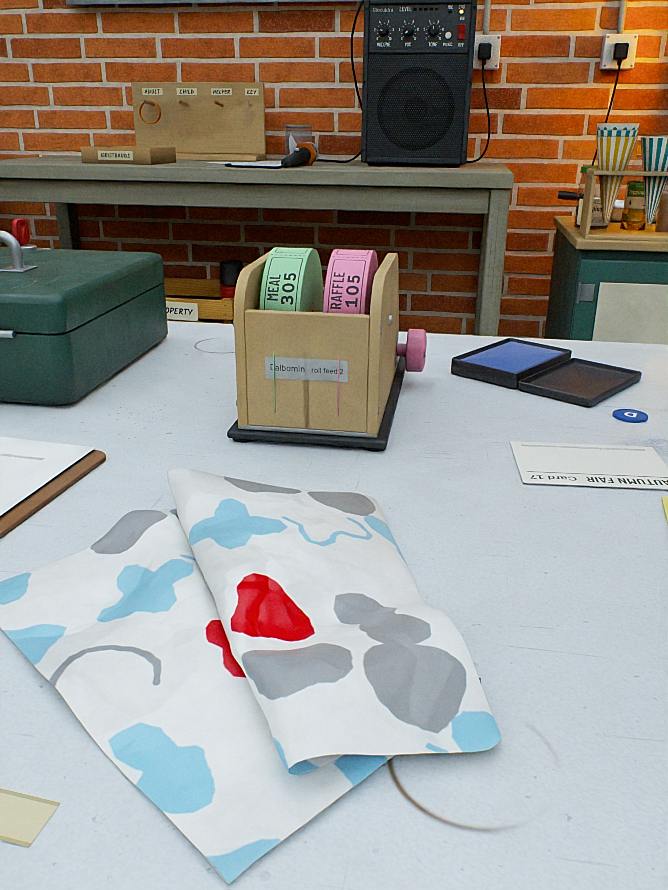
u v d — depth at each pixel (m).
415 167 2.013
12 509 0.476
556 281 2.208
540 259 2.392
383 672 0.313
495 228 1.864
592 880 0.250
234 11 2.270
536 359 0.755
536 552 0.442
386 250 2.456
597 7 2.128
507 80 2.226
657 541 0.455
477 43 2.158
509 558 0.436
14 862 0.254
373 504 0.473
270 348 0.559
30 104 2.456
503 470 0.547
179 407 0.661
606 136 1.747
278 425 0.581
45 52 2.391
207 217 2.502
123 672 0.336
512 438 0.603
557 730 0.312
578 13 2.137
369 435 0.572
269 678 0.305
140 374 0.746
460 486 0.522
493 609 0.390
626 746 0.305
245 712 0.317
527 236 2.374
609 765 0.295
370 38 1.917
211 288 2.448
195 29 2.302
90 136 2.467
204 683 0.330
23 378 0.644
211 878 0.250
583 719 0.318
